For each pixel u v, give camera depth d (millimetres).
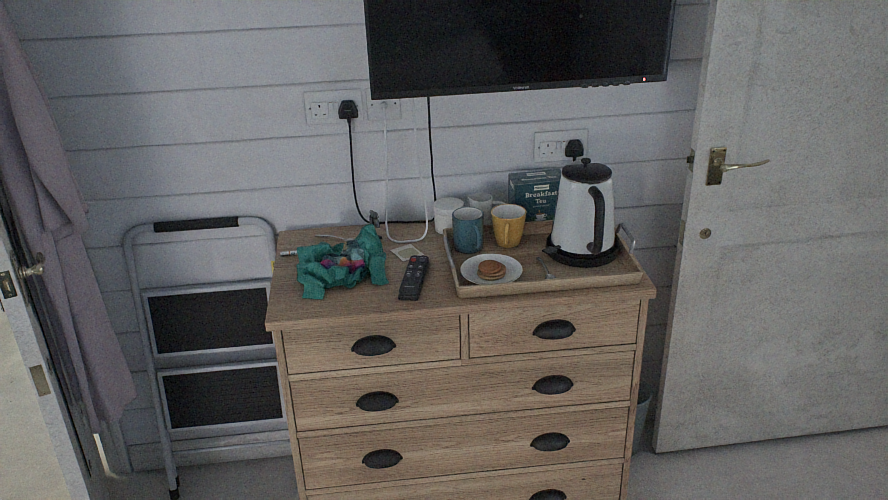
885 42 1932
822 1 1859
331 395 1891
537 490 2117
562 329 1846
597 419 2019
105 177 2054
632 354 1929
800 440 2544
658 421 2442
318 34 1937
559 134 2126
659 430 2447
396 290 1860
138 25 1884
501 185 2187
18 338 1578
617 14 1851
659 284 2405
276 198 2133
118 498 2416
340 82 2002
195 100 1983
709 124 1968
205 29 1904
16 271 1536
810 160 2061
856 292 2295
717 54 1883
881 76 1974
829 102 1988
